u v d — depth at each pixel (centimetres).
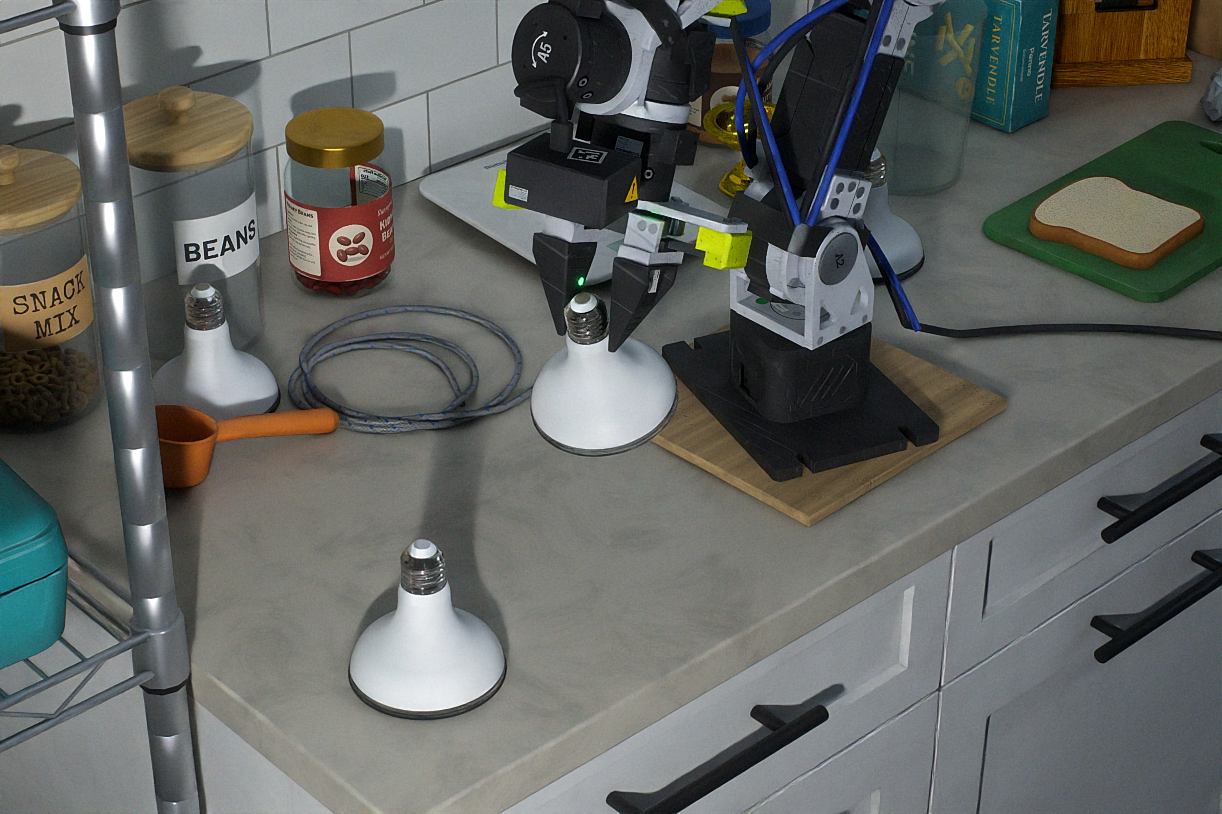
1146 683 200.8
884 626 169.3
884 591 166.0
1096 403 174.9
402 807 138.0
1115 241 190.7
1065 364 179.4
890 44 160.5
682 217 147.6
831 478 165.0
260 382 172.4
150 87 181.8
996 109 212.0
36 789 178.0
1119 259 190.0
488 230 192.9
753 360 169.4
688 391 174.3
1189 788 214.9
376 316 184.8
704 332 183.0
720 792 162.0
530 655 149.9
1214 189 201.2
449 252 193.4
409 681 144.1
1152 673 200.8
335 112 185.6
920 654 172.5
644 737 153.5
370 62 195.6
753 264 164.3
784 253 162.0
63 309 167.1
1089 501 182.2
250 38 186.4
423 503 163.7
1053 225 192.9
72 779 172.0
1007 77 209.7
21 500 136.3
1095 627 187.8
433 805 138.2
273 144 192.1
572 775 149.9
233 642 150.8
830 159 158.8
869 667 170.1
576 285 153.0
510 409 173.8
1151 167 204.6
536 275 190.3
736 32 155.0
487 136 207.8
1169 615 188.6
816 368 167.8
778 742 159.1
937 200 201.4
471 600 154.6
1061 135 212.0
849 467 166.1
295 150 181.6
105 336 130.5
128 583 155.9
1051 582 181.4
